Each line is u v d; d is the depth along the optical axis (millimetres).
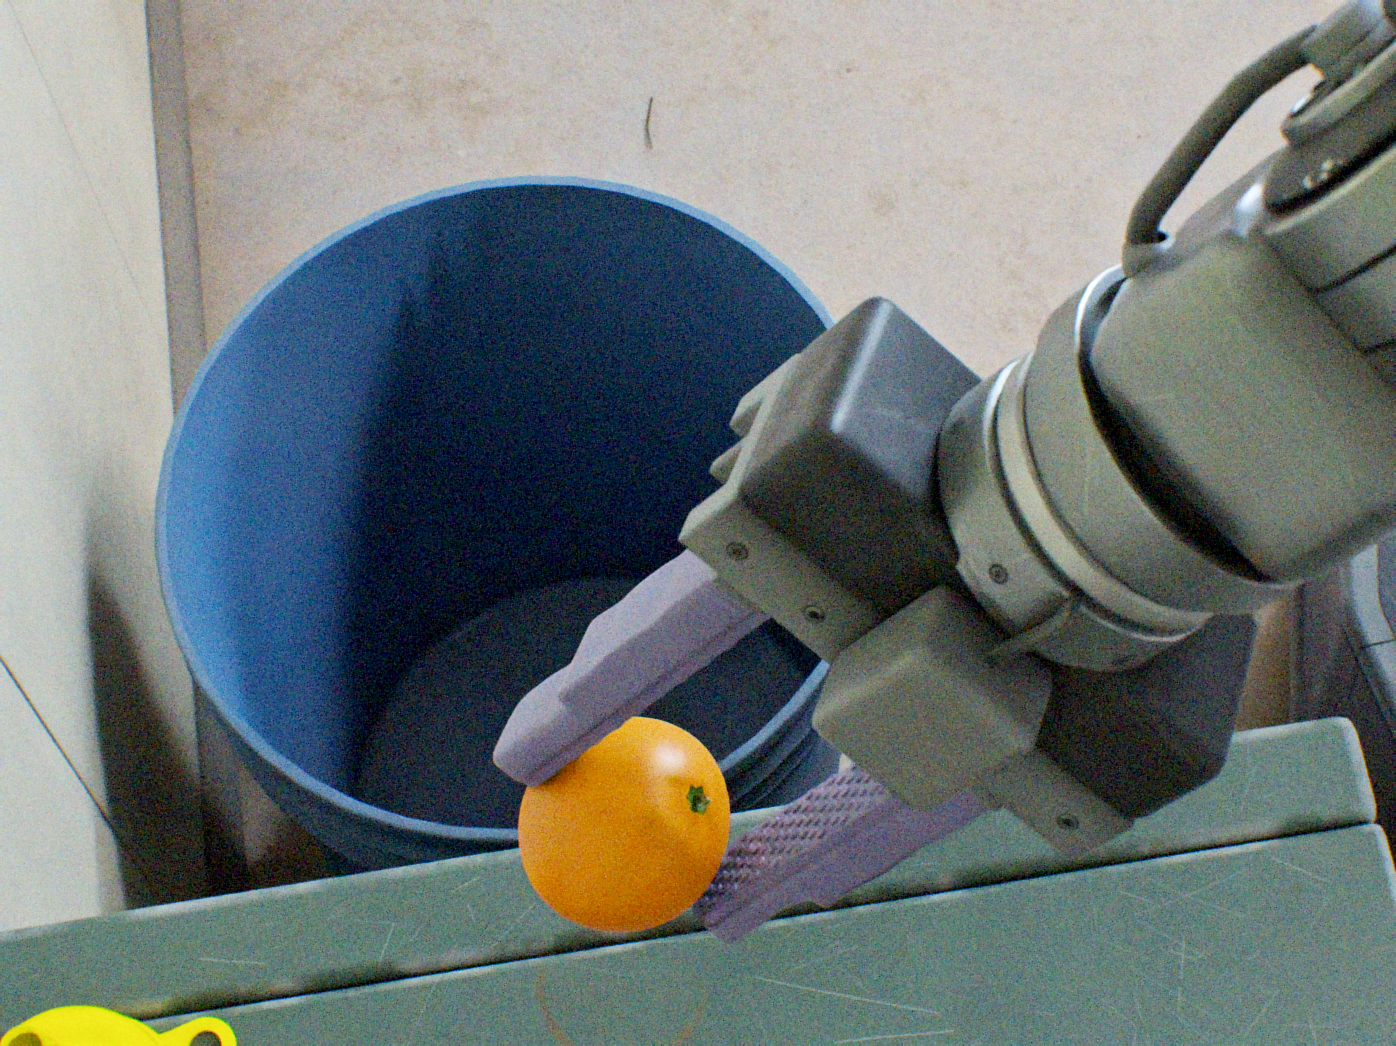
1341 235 491
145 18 1663
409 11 1777
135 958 866
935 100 1723
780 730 1159
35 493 1181
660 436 1443
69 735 1174
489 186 1278
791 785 1224
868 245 1683
